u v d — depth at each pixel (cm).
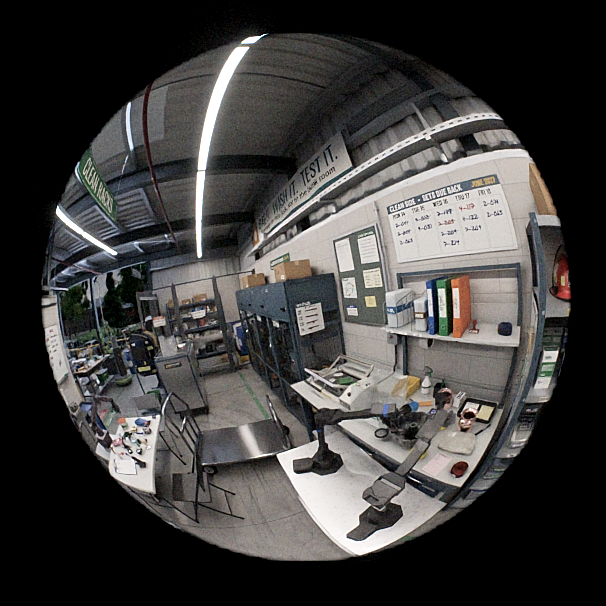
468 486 38.4
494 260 77.1
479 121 37.6
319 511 54.7
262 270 430.3
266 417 263.7
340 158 164.1
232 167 223.2
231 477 140.4
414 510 37.1
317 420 83.9
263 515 89.5
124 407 243.4
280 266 233.4
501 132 33.5
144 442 90.7
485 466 36.0
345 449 102.8
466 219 87.3
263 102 141.3
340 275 207.6
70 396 73.3
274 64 80.9
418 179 110.0
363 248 171.8
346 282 201.3
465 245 92.8
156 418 142.4
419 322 108.1
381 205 144.7
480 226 79.9
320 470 86.7
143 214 311.0
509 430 32.8
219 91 63.7
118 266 467.0
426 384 118.7
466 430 66.4
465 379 101.4
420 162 115.2
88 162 32.6
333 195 180.6
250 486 129.6
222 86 59.7
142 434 106.1
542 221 21.7
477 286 91.0
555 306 21.4
